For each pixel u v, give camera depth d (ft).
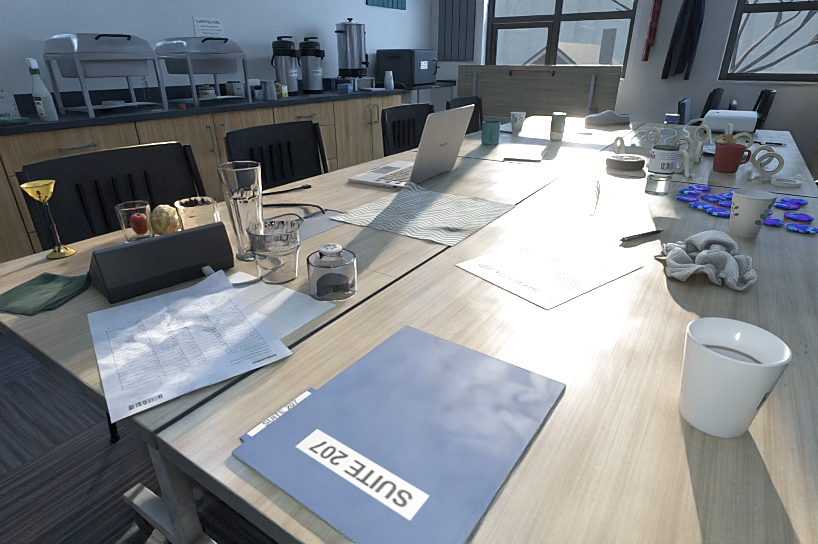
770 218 3.606
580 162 5.697
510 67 14.111
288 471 1.441
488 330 2.201
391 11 14.268
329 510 1.316
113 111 7.698
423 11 15.613
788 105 11.721
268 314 2.347
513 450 1.514
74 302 2.476
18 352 6.302
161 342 2.118
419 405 1.712
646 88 13.286
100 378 1.884
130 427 1.715
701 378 1.533
